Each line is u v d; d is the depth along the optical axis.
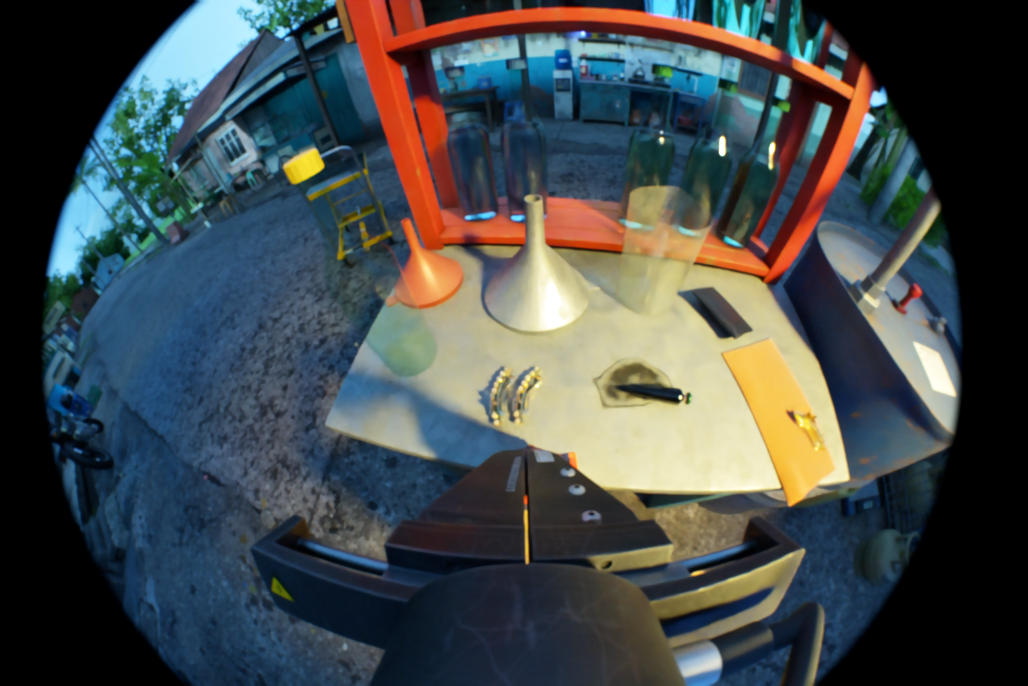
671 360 0.354
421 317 0.453
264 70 2.949
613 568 0.050
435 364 0.396
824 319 0.300
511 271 0.392
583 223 0.503
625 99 3.259
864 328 0.212
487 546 0.056
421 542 0.056
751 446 0.266
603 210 0.528
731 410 0.298
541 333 0.399
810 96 0.179
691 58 2.555
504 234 0.503
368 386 0.387
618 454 0.295
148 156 3.998
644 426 0.309
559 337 0.398
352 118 4.621
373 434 0.343
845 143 0.155
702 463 0.270
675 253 0.438
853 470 0.260
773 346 0.335
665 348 0.366
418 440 0.333
